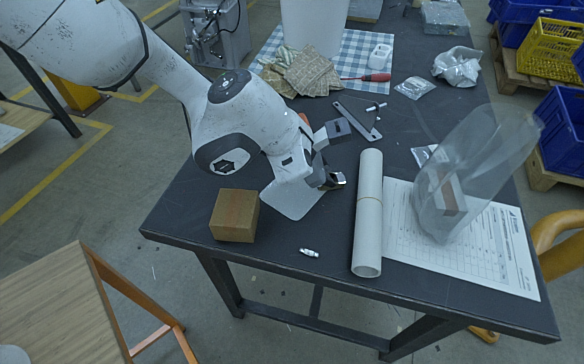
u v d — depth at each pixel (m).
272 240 0.575
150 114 2.181
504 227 0.595
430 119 0.824
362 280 0.524
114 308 1.290
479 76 0.973
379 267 0.497
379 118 0.820
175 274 1.392
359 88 0.920
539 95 2.379
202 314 1.277
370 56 0.981
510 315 0.488
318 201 0.637
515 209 0.624
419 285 0.519
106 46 0.291
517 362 1.169
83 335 0.503
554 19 2.259
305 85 0.872
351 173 0.690
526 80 2.259
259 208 0.613
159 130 2.065
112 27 0.291
